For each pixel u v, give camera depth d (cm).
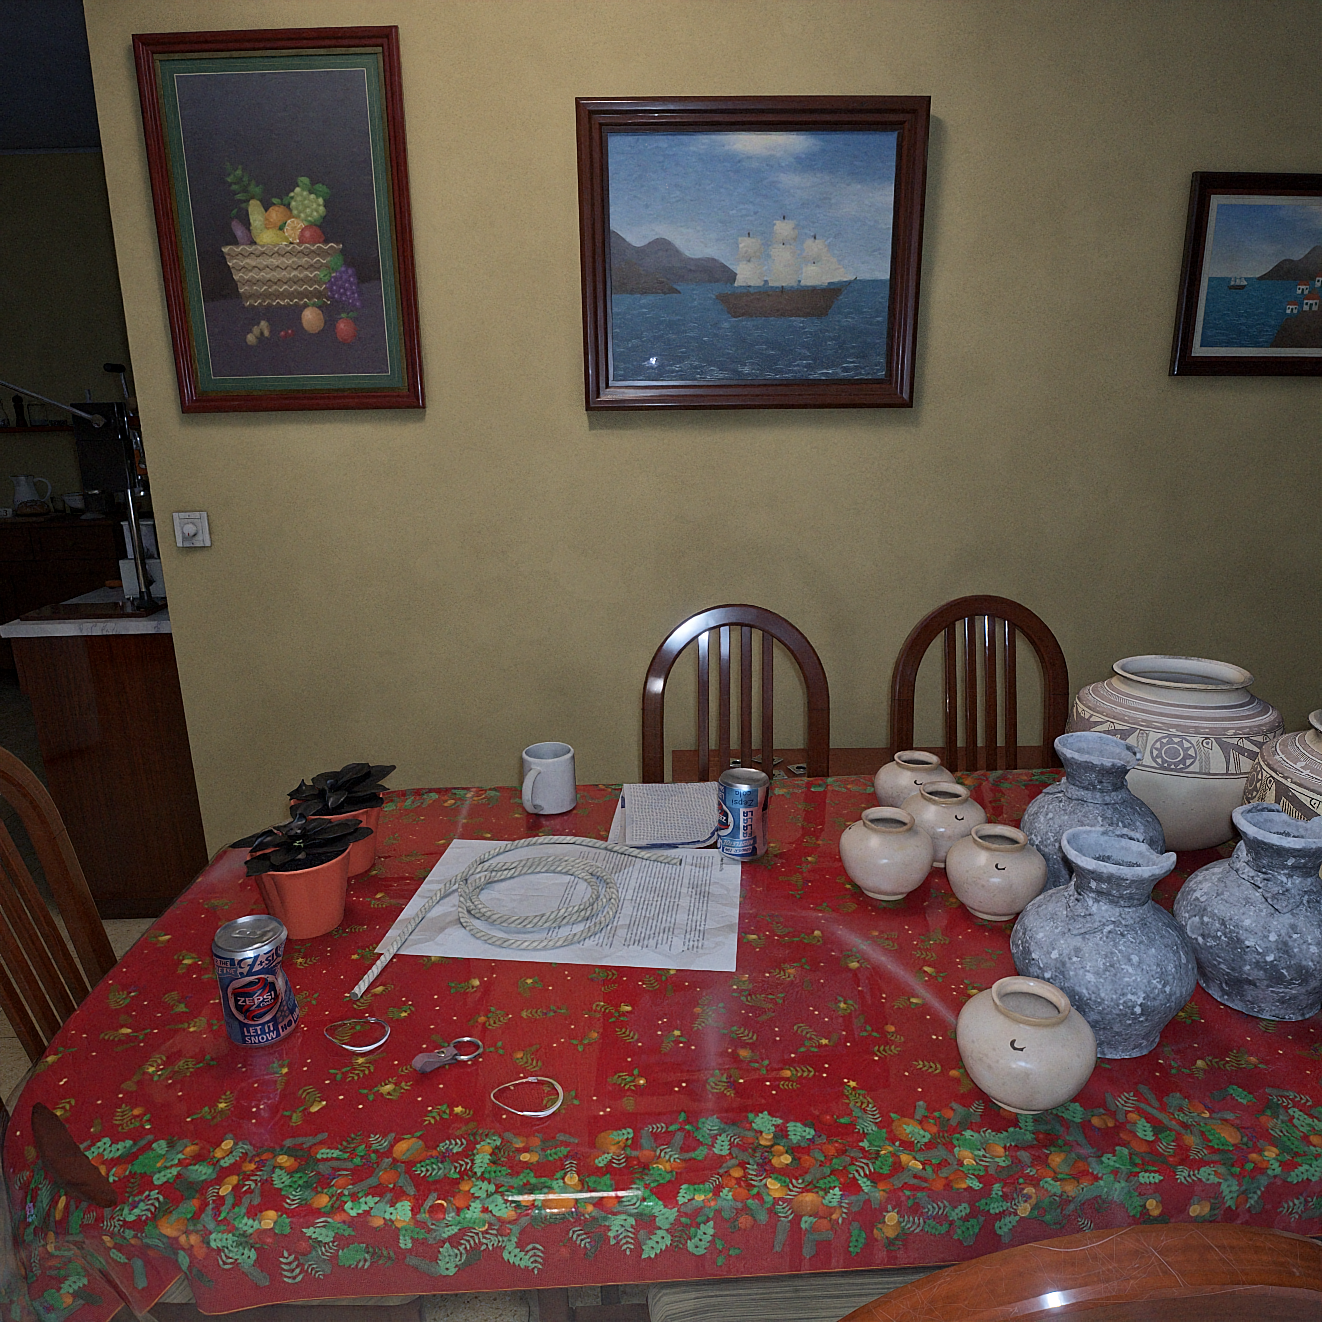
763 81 199.5
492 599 229.8
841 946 108.5
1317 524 227.4
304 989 101.3
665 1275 75.0
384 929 113.2
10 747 397.3
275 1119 82.5
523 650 233.5
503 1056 90.6
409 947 109.2
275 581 227.8
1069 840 91.5
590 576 228.6
